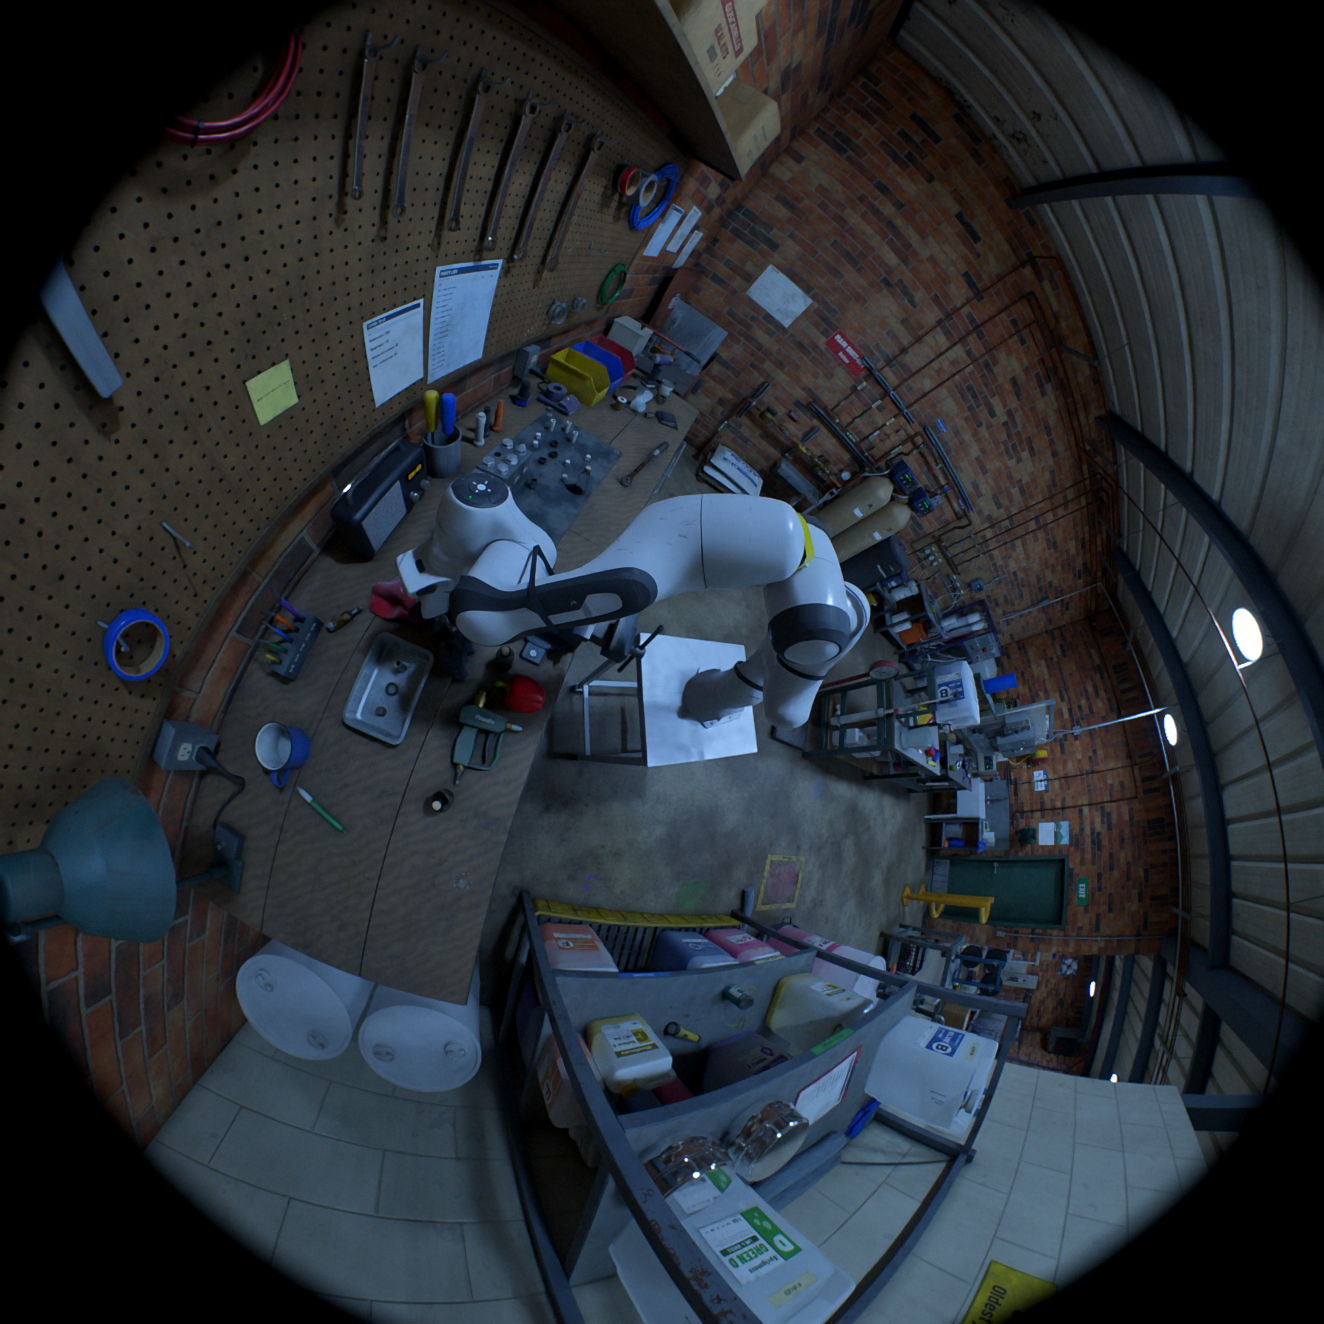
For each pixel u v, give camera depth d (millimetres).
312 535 390
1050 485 1694
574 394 959
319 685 396
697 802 1774
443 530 299
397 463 452
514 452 653
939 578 3252
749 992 862
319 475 321
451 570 354
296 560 369
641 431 1116
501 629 318
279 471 232
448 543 312
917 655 3869
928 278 947
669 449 1171
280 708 333
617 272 723
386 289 198
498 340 569
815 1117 295
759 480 2745
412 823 439
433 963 351
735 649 1085
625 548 297
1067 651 2759
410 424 518
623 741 1651
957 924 2587
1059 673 2804
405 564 328
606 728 1622
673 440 1208
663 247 855
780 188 740
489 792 545
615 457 989
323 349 181
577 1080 267
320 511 385
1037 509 1957
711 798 1832
